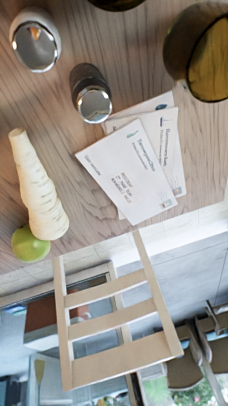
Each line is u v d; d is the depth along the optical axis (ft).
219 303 13.043
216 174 1.459
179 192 1.490
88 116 0.736
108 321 2.694
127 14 0.780
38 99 0.912
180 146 1.236
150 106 1.023
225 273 9.786
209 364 13.658
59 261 3.240
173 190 1.463
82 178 1.247
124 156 1.160
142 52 0.873
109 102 0.722
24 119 0.956
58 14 0.742
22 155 0.955
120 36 0.821
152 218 1.649
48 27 0.591
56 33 0.621
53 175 1.192
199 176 1.438
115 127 1.047
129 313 2.666
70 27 0.772
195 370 13.696
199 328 13.027
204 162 1.360
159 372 14.330
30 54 0.583
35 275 6.566
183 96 1.035
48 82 0.876
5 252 1.563
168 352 2.335
